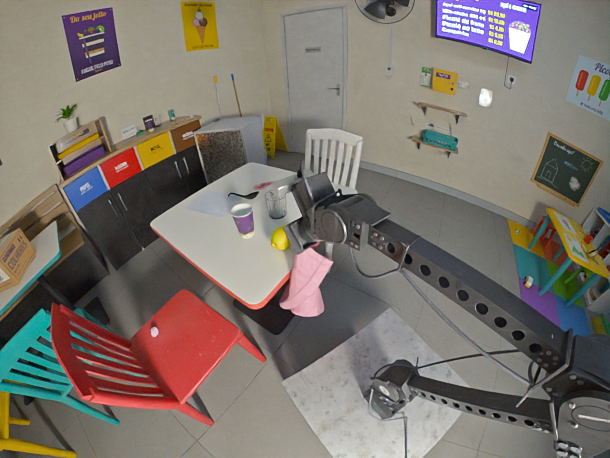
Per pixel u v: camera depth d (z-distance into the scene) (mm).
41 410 540
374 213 286
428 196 2256
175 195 1904
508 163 1612
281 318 1269
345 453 369
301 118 2906
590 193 971
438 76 1524
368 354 582
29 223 964
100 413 609
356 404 472
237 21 1914
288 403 904
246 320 1284
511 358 840
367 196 324
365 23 1644
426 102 1860
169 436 710
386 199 2225
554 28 542
